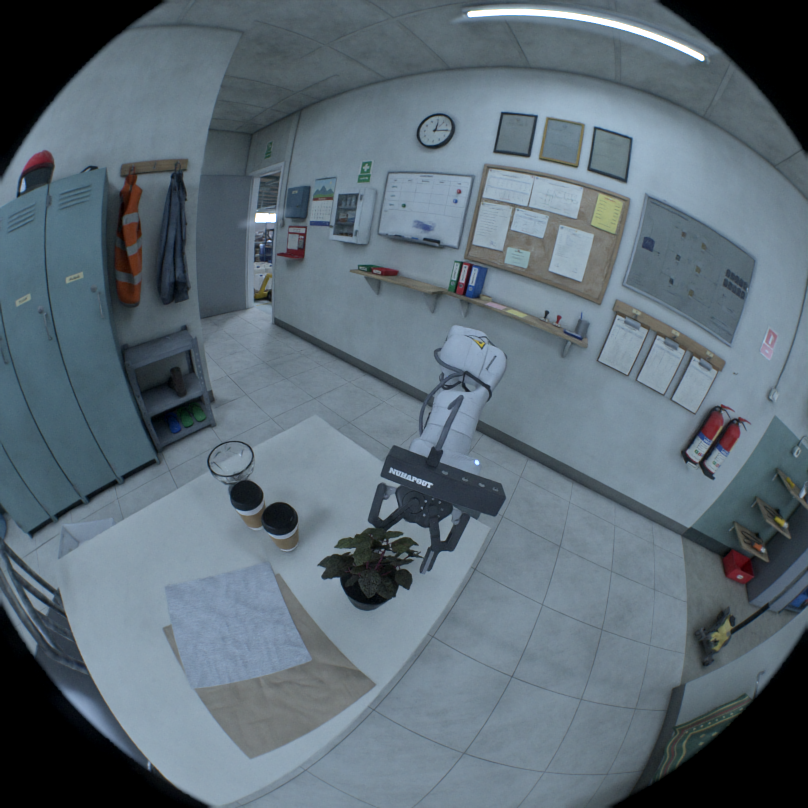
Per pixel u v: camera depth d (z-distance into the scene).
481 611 0.943
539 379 1.692
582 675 0.613
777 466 0.656
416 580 0.447
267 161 2.366
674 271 0.965
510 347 1.734
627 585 1.010
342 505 0.567
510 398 1.859
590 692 0.521
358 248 2.128
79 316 0.556
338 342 2.667
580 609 0.926
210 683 0.177
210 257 2.801
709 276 0.827
